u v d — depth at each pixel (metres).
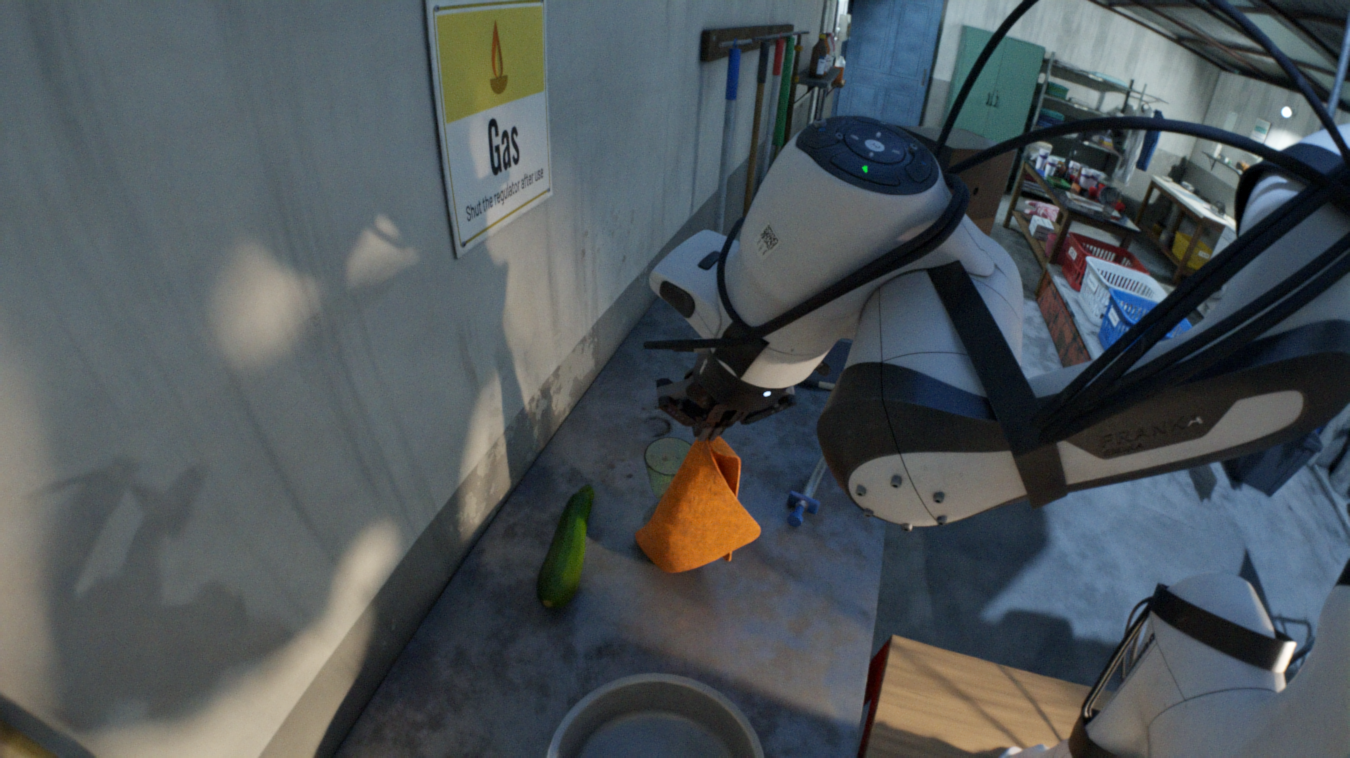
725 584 0.696
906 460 0.226
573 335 0.871
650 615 0.654
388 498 0.517
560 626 0.631
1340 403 0.129
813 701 0.574
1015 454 0.190
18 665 0.165
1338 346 0.118
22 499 0.176
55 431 0.194
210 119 0.246
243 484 0.338
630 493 0.804
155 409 0.258
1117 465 0.190
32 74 0.137
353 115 0.355
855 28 5.444
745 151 1.758
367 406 0.462
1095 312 2.755
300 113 0.309
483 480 0.702
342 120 0.346
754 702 0.572
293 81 0.293
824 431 0.264
